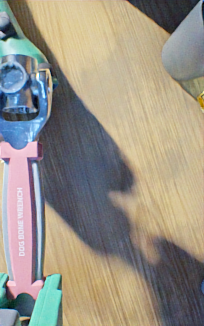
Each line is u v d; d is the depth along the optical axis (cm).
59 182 31.7
